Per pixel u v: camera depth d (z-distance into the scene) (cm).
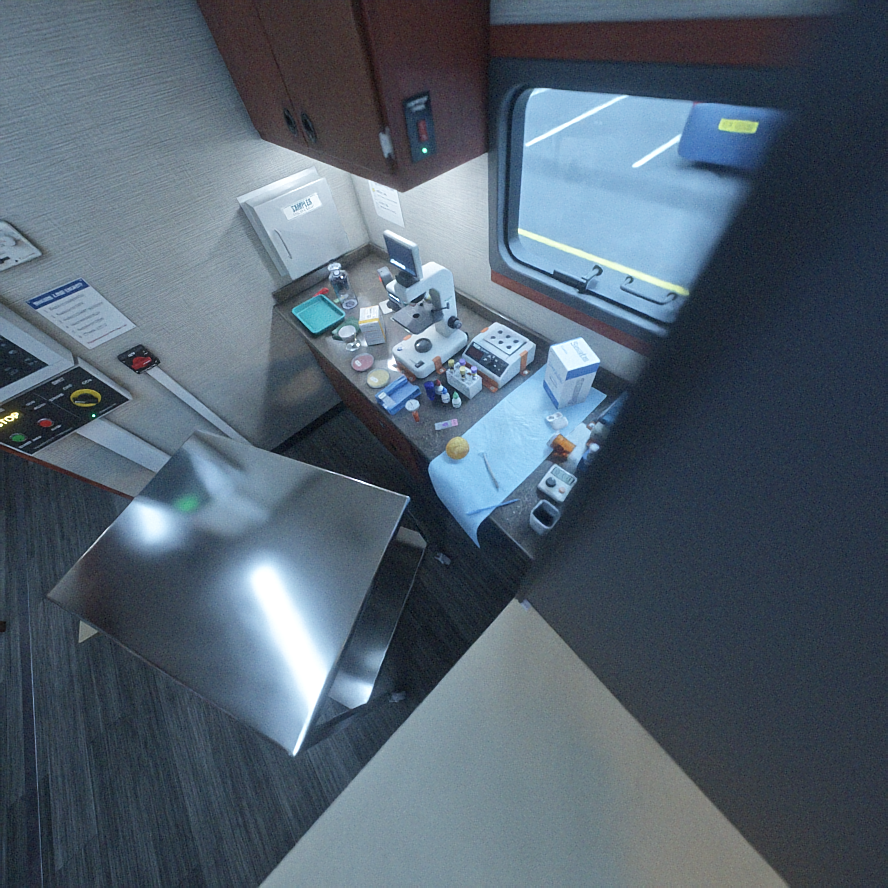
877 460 10.6
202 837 122.3
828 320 9.5
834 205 8.2
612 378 104.7
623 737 67.5
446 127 77.9
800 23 43.9
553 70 67.4
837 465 11.6
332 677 76.9
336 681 111.0
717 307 9.7
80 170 99.6
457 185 106.4
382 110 68.2
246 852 119.0
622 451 16.9
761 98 49.9
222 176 121.8
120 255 115.6
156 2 92.2
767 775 33.5
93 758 139.0
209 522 101.5
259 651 80.3
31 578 188.0
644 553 25.3
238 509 103.0
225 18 87.6
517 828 62.2
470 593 158.6
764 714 26.3
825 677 18.5
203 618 86.0
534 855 60.1
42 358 109.4
